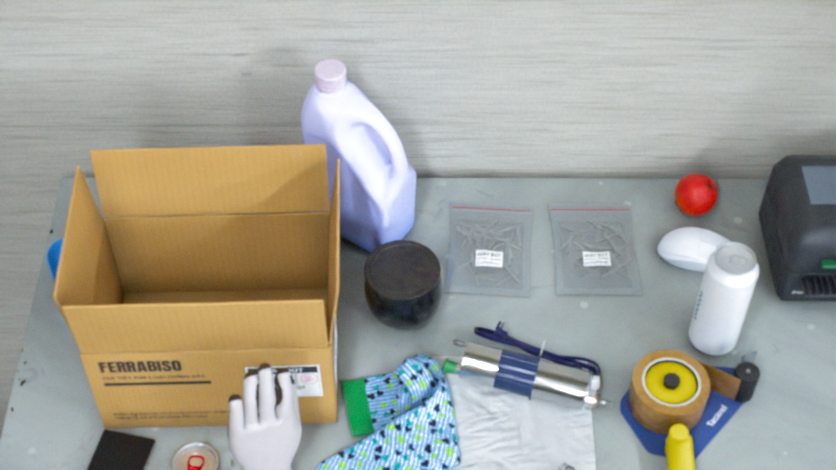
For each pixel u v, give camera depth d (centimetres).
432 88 185.4
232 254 175.0
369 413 168.6
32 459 164.5
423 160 196.8
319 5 173.9
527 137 192.9
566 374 166.4
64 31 177.3
